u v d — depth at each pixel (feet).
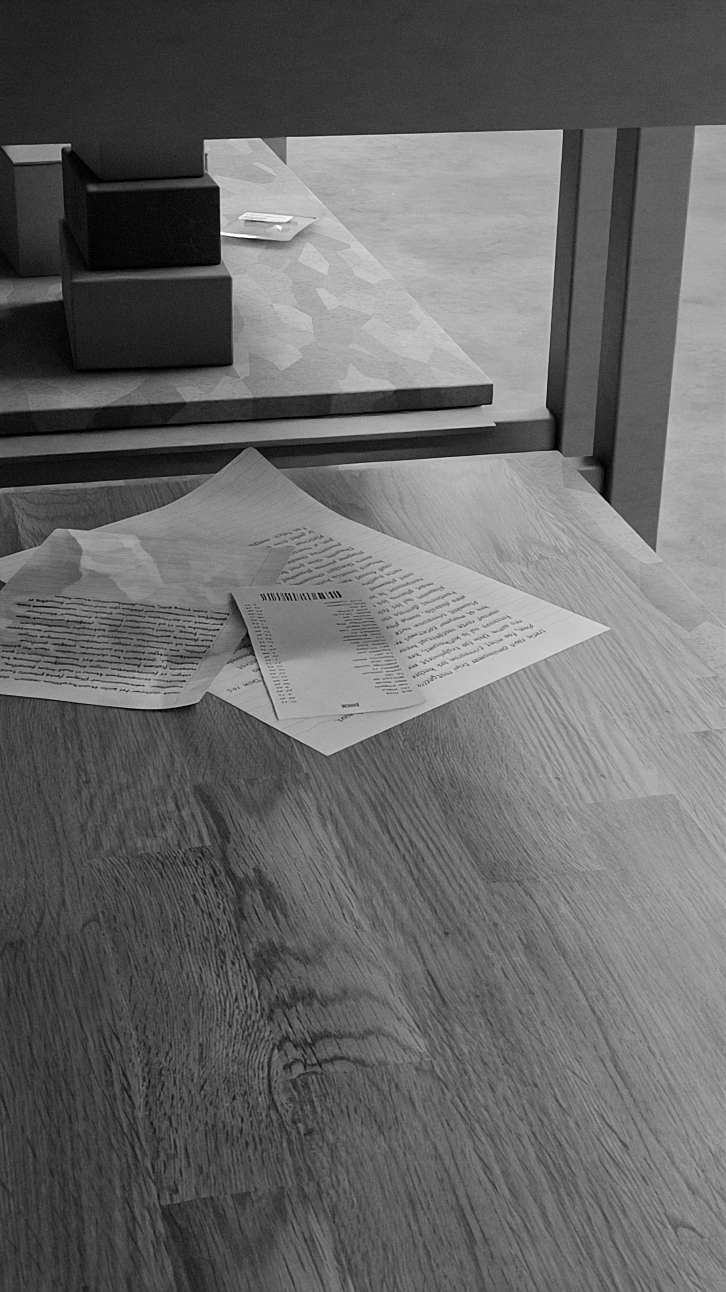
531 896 2.618
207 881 2.635
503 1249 2.013
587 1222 2.052
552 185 9.337
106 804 2.815
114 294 4.606
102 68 2.314
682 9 2.455
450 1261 1.996
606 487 4.344
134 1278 1.965
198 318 4.671
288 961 2.470
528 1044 2.325
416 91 2.418
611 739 3.026
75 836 2.734
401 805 2.830
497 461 4.148
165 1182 2.095
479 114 2.451
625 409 4.248
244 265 5.605
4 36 2.271
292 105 2.388
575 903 2.605
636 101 2.493
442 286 7.640
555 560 3.666
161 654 3.257
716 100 2.519
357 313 5.179
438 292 7.560
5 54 2.280
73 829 2.751
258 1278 1.969
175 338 4.682
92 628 3.345
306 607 3.441
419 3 2.372
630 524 4.378
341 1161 2.131
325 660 3.249
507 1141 2.166
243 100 2.371
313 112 2.398
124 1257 1.992
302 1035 2.332
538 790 2.877
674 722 3.082
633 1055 2.310
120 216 4.607
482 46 2.414
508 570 3.618
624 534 3.809
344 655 3.268
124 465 4.411
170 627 3.354
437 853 2.712
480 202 8.972
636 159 4.006
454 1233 2.033
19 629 3.340
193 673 3.188
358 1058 2.295
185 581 3.532
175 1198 2.072
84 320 4.619
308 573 3.582
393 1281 1.969
